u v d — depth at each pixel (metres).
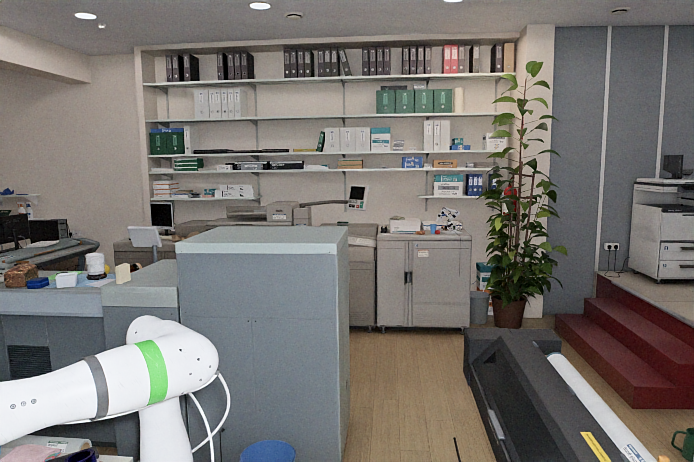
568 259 5.511
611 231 5.422
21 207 6.435
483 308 5.307
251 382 2.662
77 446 2.368
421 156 6.042
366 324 5.090
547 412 1.595
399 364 4.307
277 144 6.176
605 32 5.116
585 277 5.524
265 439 2.709
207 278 2.594
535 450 1.501
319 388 2.632
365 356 4.497
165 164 6.343
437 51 5.838
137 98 5.880
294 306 2.574
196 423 2.733
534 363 1.978
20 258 4.888
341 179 6.171
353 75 5.967
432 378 4.015
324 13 4.665
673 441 2.868
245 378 2.661
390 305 5.036
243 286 2.582
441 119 5.954
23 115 6.415
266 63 6.036
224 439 2.732
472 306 5.324
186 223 5.582
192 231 5.466
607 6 4.459
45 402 0.765
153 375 0.876
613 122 5.247
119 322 2.678
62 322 2.856
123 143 6.350
